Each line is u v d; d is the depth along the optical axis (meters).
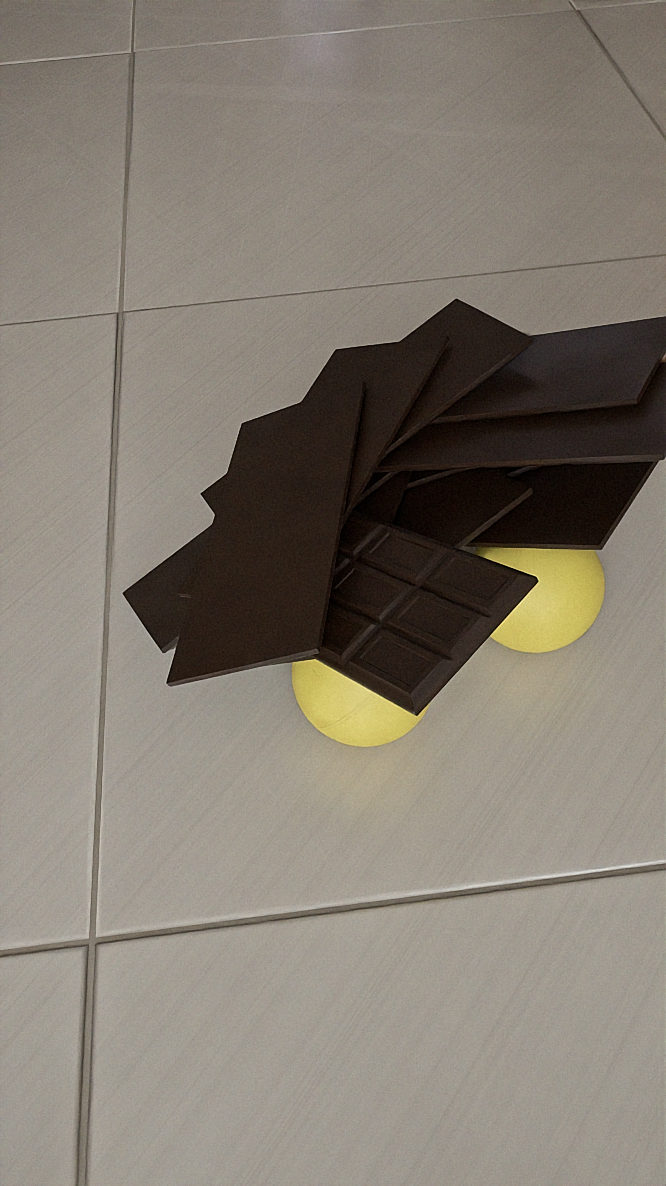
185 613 0.476
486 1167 0.349
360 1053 0.375
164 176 0.822
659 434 0.397
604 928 0.402
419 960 0.397
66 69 0.970
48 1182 0.353
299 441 0.486
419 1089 0.366
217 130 0.871
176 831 0.438
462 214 0.764
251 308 0.693
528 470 0.471
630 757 0.452
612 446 0.404
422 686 0.364
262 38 0.996
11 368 0.661
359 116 0.876
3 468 0.598
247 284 0.715
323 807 0.442
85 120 0.896
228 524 0.469
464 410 0.468
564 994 0.386
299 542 0.433
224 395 0.633
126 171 0.833
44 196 0.810
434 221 0.759
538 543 0.426
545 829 0.431
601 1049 0.373
